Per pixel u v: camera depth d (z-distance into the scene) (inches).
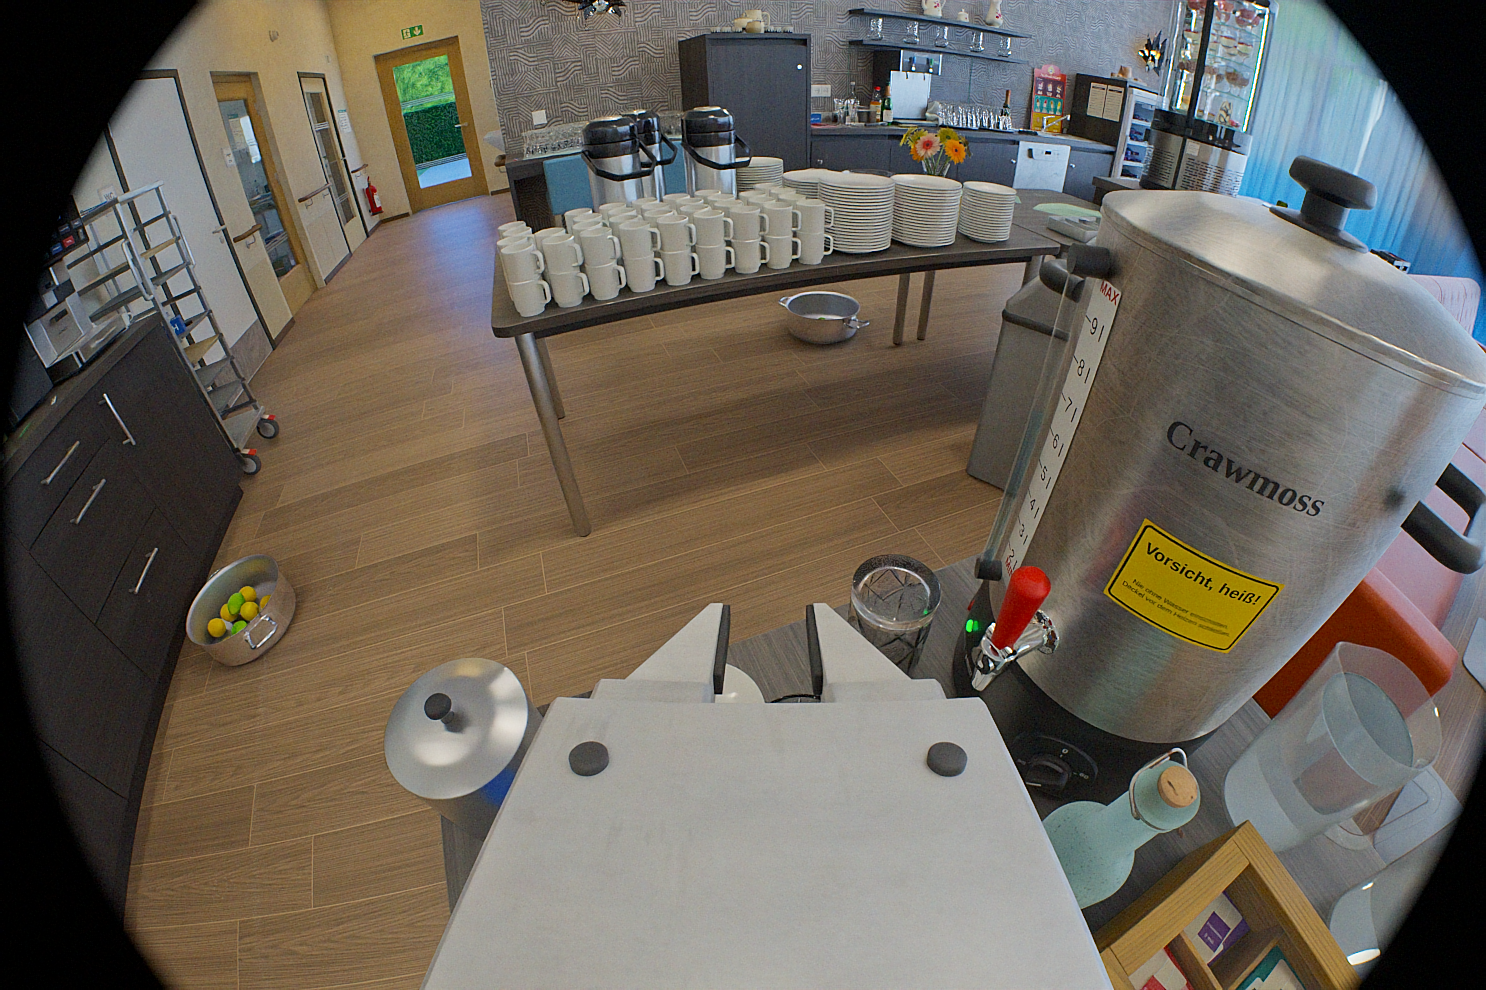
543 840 2.52
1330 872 12.68
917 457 79.26
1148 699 12.08
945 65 138.82
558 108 114.77
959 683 19.37
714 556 65.91
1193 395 8.33
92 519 39.96
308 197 151.49
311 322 140.15
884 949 2.01
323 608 60.01
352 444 87.20
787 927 2.13
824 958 1.98
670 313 120.28
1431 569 36.35
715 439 83.51
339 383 106.00
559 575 64.08
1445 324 5.59
